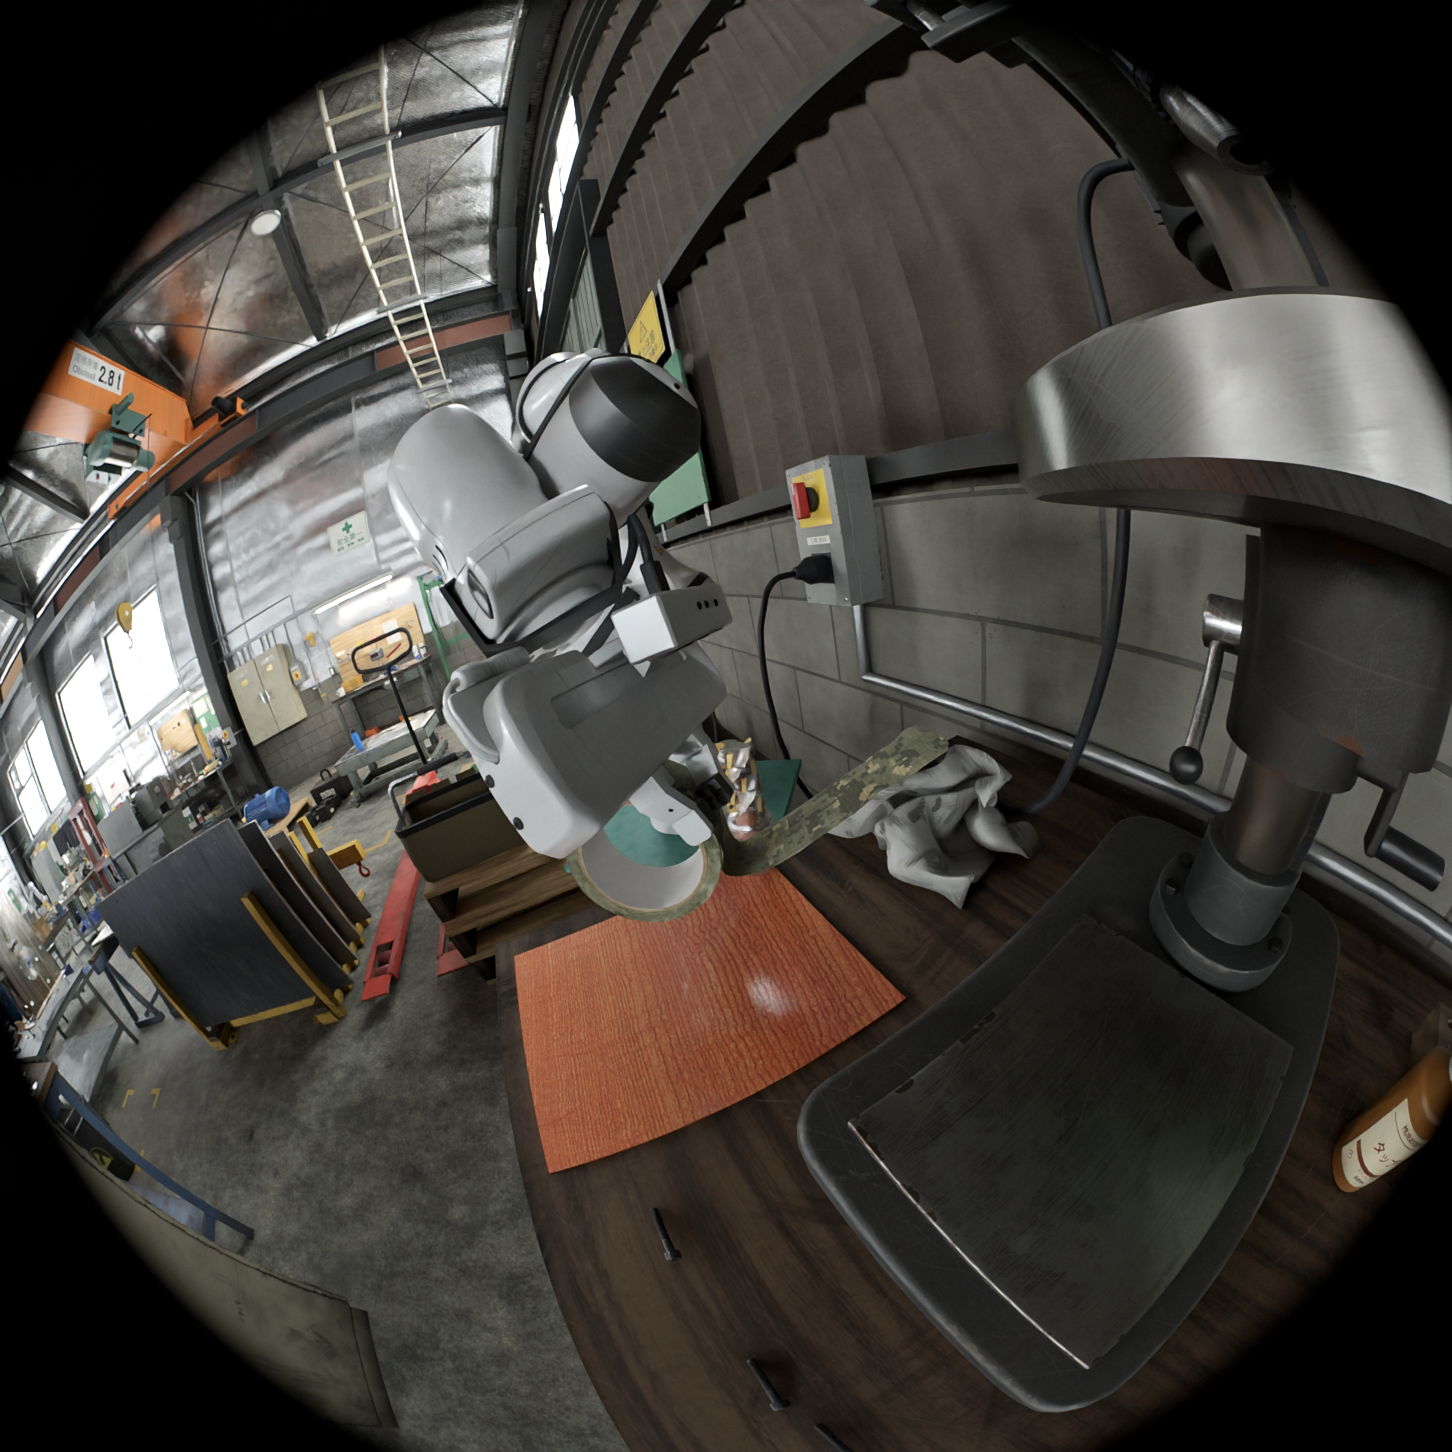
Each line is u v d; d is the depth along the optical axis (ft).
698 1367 0.267
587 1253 0.510
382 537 14.245
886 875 1.468
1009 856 1.390
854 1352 0.273
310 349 8.132
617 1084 0.924
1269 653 0.221
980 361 1.576
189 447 5.708
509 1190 2.164
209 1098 1.731
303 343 7.633
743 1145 0.755
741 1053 0.976
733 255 2.473
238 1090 2.122
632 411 0.699
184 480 6.309
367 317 8.892
